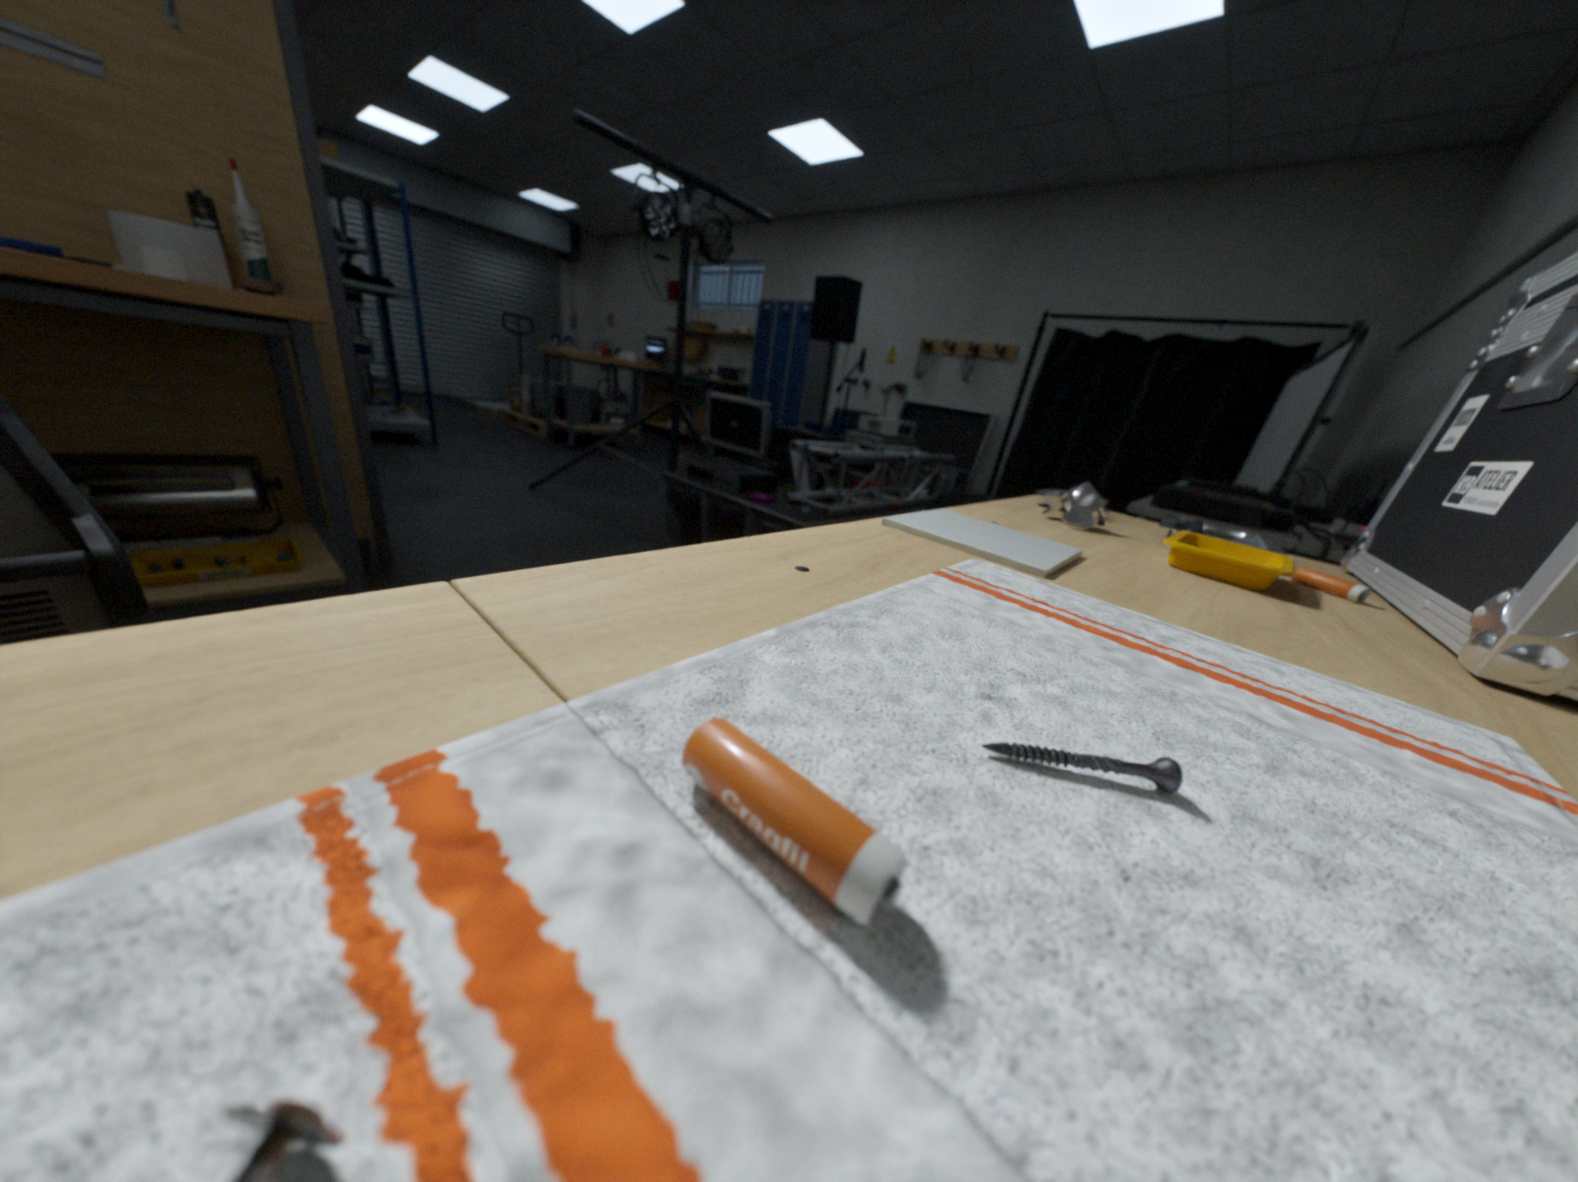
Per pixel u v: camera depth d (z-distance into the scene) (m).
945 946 0.084
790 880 0.091
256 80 1.329
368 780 0.097
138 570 1.203
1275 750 0.161
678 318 3.159
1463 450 0.404
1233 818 0.127
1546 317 0.373
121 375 1.347
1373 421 2.815
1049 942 0.088
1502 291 1.836
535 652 0.154
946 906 0.091
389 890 0.079
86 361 1.300
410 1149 0.054
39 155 1.153
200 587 1.207
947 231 4.649
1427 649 0.313
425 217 6.466
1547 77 2.255
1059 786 0.128
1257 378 3.318
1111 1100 0.068
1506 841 0.136
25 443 0.397
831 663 0.168
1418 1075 0.077
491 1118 0.057
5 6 1.067
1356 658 0.274
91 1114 0.053
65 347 1.270
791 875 0.092
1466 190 2.801
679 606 0.200
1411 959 0.097
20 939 0.066
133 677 0.118
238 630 0.141
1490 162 2.735
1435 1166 0.067
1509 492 0.317
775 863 0.094
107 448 1.375
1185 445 3.640
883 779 0.120
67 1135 0.051
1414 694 0.238
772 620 0.202
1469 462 0.385
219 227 1.320
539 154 5.150
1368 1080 0.076
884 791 0.116
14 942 0.065
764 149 4.208
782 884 0.090
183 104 1.264
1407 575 0.395
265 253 1.392
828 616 0.204
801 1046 0.068
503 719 0.124
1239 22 2.241
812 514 2.187
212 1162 0.051
